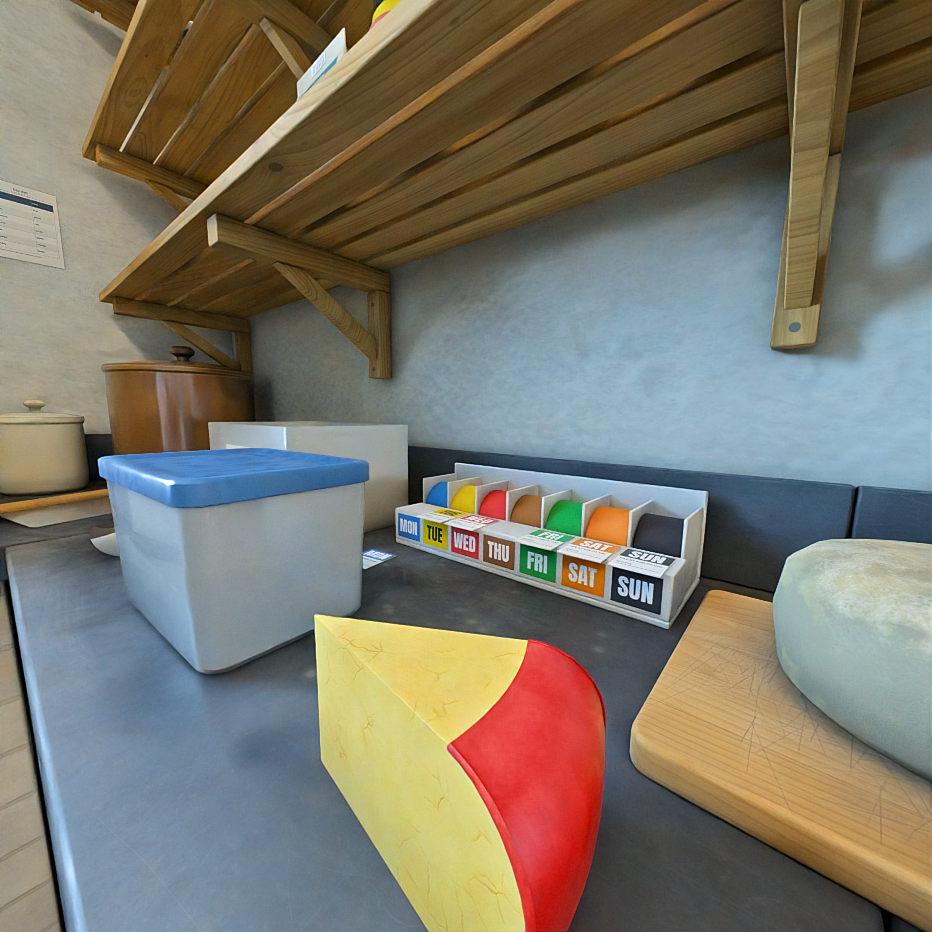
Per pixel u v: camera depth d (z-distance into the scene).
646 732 0.192
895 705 0.162
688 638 0.273
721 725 0.196
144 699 0.235
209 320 1.009
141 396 0.797
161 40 0.598
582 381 0.506
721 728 0.195
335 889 0.142
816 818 0.151
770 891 0.143
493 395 0.595
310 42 0.563
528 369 0.553
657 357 0.448
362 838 0.159
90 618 0.325
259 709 0.228
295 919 0.134
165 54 0.621
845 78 0.252
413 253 0.621
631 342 0.463
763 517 0.383
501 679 0.141
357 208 0.486
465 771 0.107
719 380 0.412
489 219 0.510
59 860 0.152
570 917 0.111
